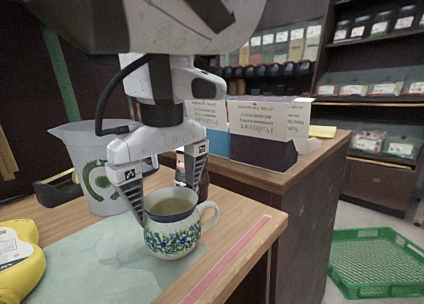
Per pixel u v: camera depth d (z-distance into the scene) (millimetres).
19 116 586
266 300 586
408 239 1569
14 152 594
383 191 1889
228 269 361
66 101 594
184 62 262
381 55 2106
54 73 617
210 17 163
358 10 2135
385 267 1465
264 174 576
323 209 900
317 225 875
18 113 584
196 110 710
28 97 591
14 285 310
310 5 2347
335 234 1635
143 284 341
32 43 580
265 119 556
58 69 572
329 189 907
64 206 551
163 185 636
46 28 526
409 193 1797
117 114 754
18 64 569
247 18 189
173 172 722
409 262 1506
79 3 122
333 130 925
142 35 153
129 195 306
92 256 397
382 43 2086
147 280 347
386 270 1443
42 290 347
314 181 720
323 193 846
